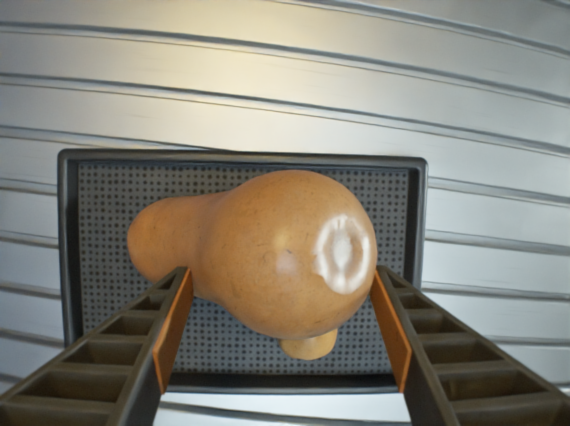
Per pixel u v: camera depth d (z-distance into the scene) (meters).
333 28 0.334
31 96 0.330
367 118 0.354
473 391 0.095
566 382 0.385
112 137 0.337
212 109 0.337
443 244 0.354
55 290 0.358
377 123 0.354
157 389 0.105
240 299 0.119
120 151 0.304
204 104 0.336
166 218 0.169
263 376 0.343
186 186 0.326
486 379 0.093
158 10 0.328
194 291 0.161
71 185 0.313
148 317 0.116
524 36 0.340
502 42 0.340
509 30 0.339
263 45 0.338
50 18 0.325
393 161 0.311
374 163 0.310
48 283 0.345
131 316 0.116
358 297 0.126
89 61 0.330
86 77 0.331
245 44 0.341
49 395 0.094
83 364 0.095
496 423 0.082
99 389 0.095
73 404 0.083
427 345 0.104
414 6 0.334
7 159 0.334
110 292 0.332
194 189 0.326
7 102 0.330
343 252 0.123
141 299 0.124
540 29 0.340
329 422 0.372
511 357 0.095
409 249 0.329
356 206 0.129
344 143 0.343
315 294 0.114
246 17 0.331
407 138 0.345
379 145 0.344
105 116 0.334
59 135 0.346
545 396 0.082
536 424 0.083
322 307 0.117
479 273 0.358
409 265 0.328
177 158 0.305
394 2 0.334
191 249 0.143
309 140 0.342
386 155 0.314
